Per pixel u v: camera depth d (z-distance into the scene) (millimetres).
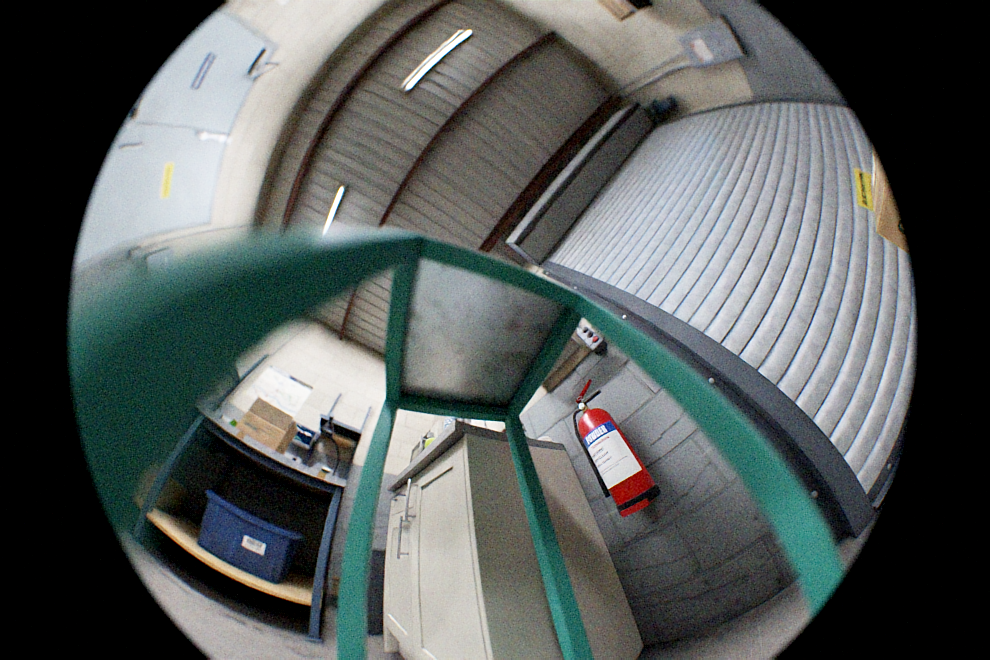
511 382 478
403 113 1069
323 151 1050
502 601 162
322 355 1818
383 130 1132
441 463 533
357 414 1663
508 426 487
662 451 424
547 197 1456
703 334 411
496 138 1407
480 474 417
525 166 1601
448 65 803
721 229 397
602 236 1108
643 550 274
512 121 1303
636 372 645
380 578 450
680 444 385
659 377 165
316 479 618
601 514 460
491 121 1286
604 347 831
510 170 1614
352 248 80
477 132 1333
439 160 1465
